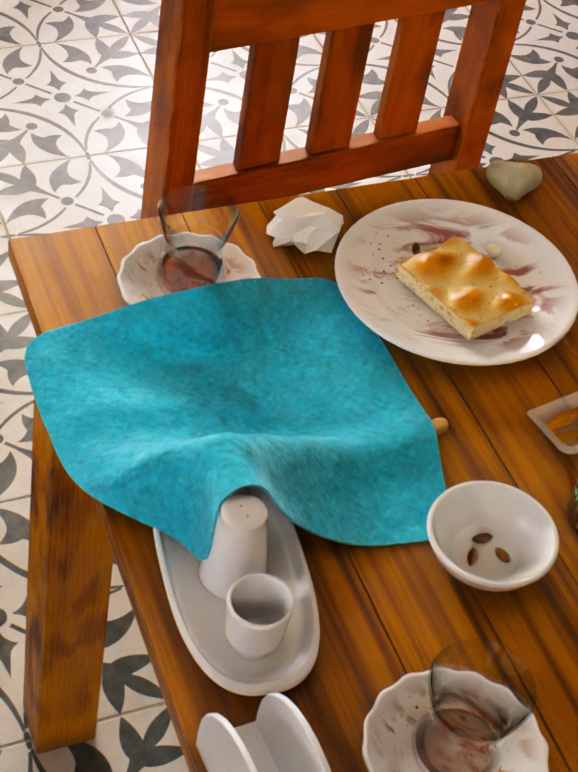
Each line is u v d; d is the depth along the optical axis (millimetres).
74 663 1566
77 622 1517
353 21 1496
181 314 1172
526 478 1119
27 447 2001
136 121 2582
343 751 930
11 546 1876
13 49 2703
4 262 2271
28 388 2082
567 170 1421
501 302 1221
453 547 1054
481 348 1200
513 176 1350
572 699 978
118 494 1040
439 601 1024
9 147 2486
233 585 952
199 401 1132
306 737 852
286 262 1273
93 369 1149
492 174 1359
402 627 1005
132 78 2678
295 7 1448
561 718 966
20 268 1228
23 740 1678
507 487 1071
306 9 1456
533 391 1190
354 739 937
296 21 1460
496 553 1051
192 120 1469
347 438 1116
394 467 1104
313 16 1467
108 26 2796
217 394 1142
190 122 1469
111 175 2461
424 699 952
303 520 1025
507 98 2770
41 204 2385
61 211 2377
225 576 987
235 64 2750
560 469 1130
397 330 1201
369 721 925
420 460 1111
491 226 1318
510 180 1351
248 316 1190
